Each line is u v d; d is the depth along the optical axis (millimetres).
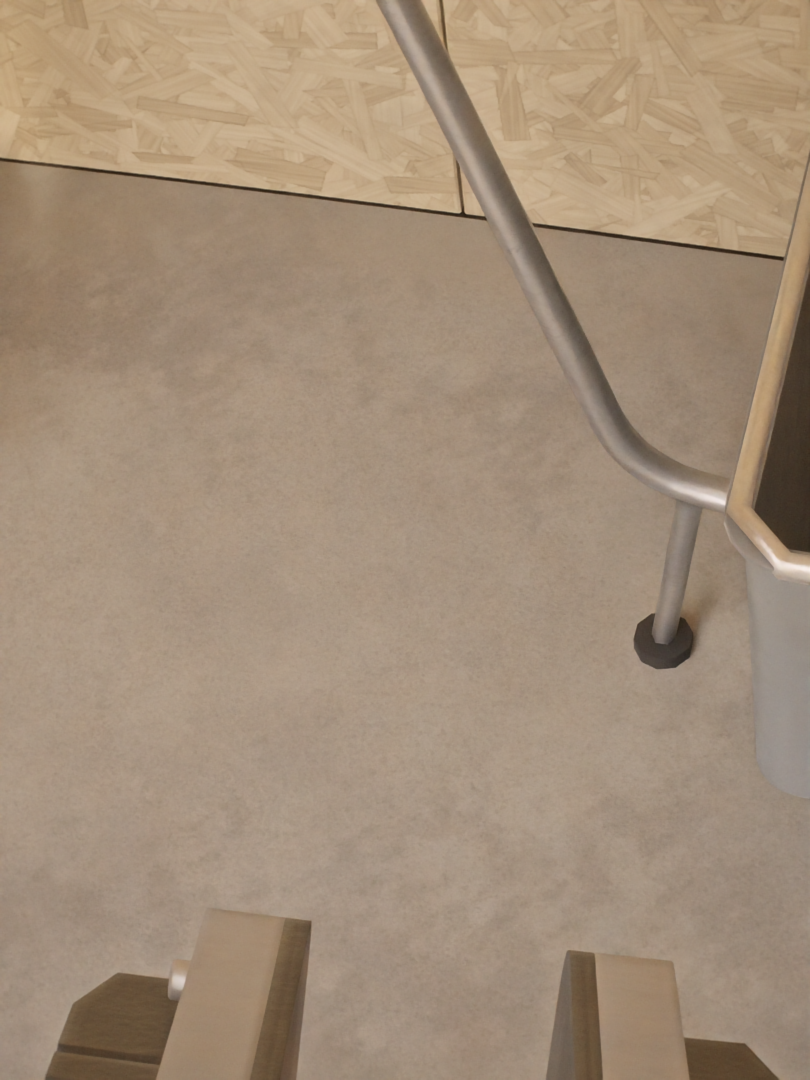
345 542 1859
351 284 2029
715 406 1913
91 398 1974
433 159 2024
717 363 1941
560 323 1509
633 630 1786
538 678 1766
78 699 1788
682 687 1751
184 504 1896
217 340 2002
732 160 1934
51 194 2130
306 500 1888
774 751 1430
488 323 1988
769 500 1336
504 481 1883
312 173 2077
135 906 1675
